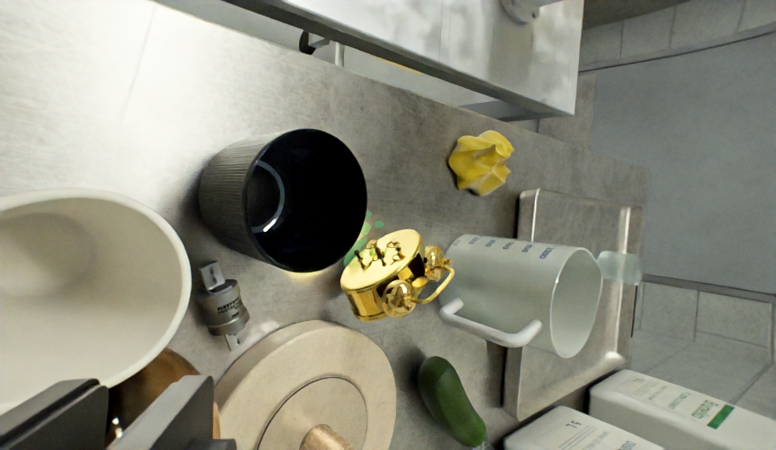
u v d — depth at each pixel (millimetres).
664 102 1940
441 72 545
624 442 626
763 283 1700
